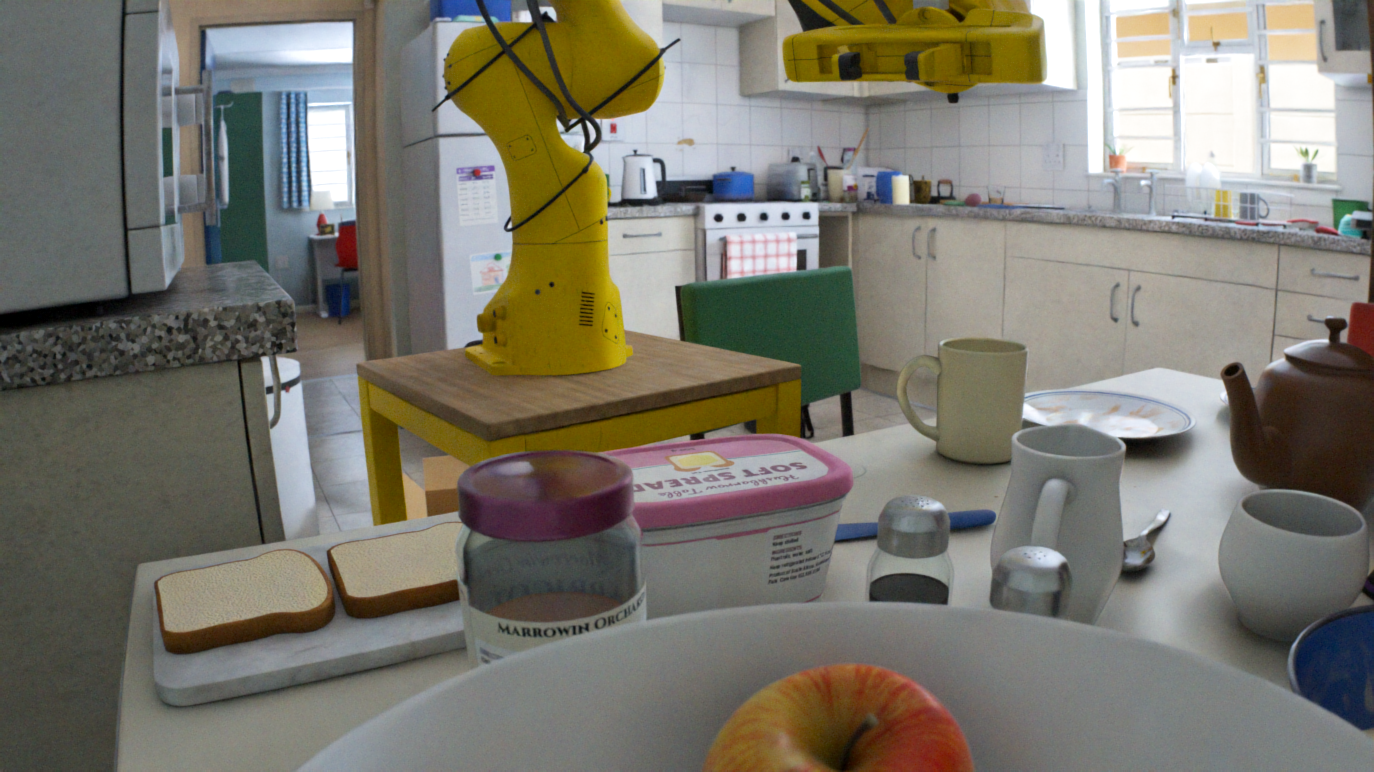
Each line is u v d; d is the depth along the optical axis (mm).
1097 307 3054
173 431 590
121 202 560
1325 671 297
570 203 946
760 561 456
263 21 4271
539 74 903
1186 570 498
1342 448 509
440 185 3070
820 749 212
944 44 566
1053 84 3491
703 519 434
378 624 443
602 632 266
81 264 550
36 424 532
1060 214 3114
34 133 512
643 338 1195
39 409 532
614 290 1028
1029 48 540
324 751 198
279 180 7513
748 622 279
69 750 567
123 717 349
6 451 521
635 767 257
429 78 3071
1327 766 179
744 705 222
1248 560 398
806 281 1430
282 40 6088
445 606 467
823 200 4480
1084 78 3543
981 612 271
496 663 246
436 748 224
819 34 629
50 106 515
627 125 4104
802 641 278
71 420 547
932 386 3962
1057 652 256
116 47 533
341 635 428
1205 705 220
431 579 473
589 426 839
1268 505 445
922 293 3857
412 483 2286
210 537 616
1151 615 446
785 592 469
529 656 252
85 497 559
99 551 570
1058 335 3231
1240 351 2549
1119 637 246
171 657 390
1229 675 217
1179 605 453
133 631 433
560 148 930
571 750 250
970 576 516
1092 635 252
